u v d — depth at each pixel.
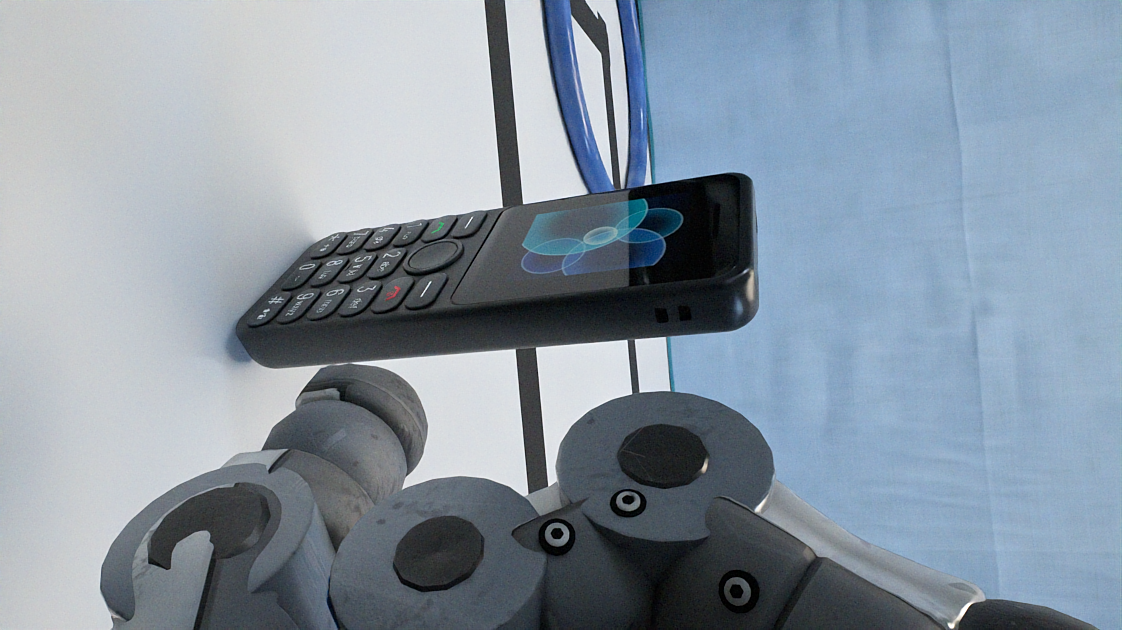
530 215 0.183
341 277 0.181
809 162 0.728
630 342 0.612
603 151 0.578
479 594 0.062
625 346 0.593
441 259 0.174
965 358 0.691
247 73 0.192
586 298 0.143
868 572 0.062
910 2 0.699
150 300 0.157
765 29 0.747
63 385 0.137
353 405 0.115
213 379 0.172
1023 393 0.678
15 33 0.134
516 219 0.183
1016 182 0.675
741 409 0.766
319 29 0.225
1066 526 0.670
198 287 0.170
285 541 0.086
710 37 0.767
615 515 0.067
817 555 0.062
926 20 0.694
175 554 0.084
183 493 0.096
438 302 0.157
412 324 0.157
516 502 0.071
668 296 0.138
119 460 0.147
